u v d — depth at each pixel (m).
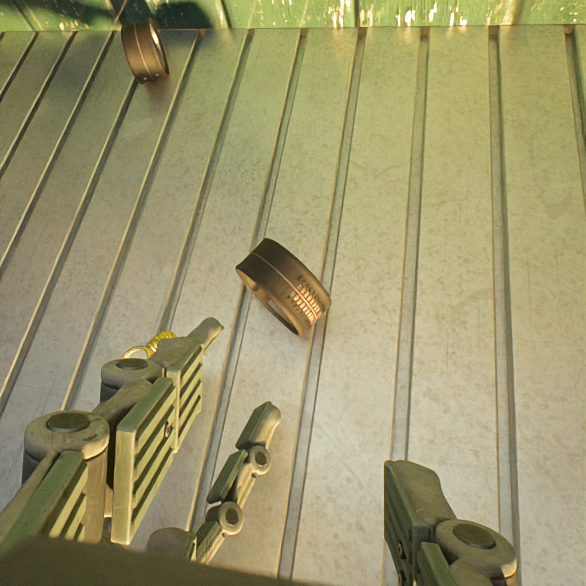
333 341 0.395
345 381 0.378
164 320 0.448
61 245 0.516
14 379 0.462
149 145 0.557
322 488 0.346
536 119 0.449
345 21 0.566
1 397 0.448
